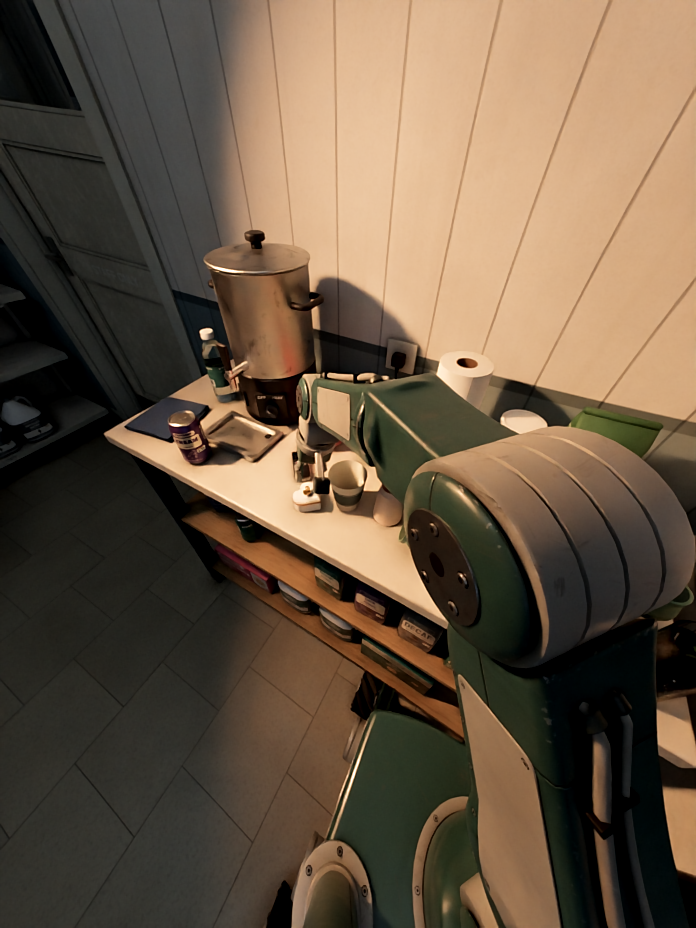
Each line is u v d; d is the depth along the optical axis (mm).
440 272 716
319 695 1207
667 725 455
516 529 118
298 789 1047
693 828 542
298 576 982
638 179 517
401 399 221
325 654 1298
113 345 1931
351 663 1277
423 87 569
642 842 168
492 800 210
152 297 1462
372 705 1083
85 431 2169
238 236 920
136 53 778
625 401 696
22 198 1494
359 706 1092
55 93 2838
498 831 213
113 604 1437
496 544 121
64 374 2295
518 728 160
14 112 1217
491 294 694
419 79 566
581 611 118
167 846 980
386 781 453
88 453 2096
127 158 955
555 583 114
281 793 1041
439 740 482
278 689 1219
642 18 451
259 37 645
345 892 337
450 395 223
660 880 175
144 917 911
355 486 705
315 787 1049
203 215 937
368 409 235
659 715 461
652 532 127
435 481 149
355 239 764
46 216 1503
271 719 1160
